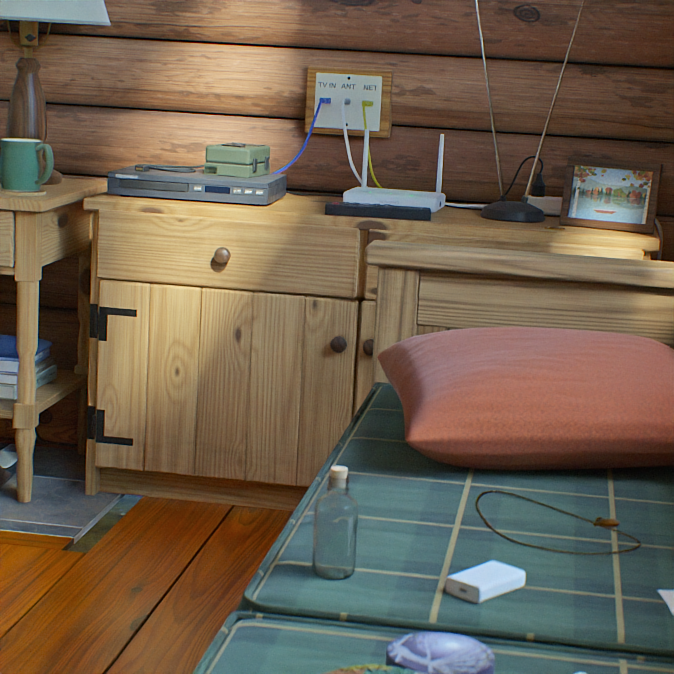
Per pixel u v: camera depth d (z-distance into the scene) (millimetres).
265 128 3279
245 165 3010
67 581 2578
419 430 1696
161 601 2516
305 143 3140
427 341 1969
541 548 1502
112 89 3310
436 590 1374
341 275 2883
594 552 1504
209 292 2929
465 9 3161
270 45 3273
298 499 3027
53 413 3430
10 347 3149
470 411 1709
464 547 1497
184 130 3298
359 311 2910
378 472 1743
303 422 2946
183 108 3312
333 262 2881
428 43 3190
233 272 2915
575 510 1640
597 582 1418
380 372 2241
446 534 1534
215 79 3264
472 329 1990
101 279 2979
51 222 3004
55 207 2923
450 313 2221
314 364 2922
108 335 2976
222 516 2975
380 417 2001
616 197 2886
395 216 2869
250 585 1367
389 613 1318
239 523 2938
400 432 1929
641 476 1788
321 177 3273
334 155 3252
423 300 2224
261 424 2959
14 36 3338
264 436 2963
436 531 1542
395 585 1381
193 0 3237
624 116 3148
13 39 3334
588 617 1328
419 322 2231
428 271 2216
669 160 3154
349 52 3237
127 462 3016
